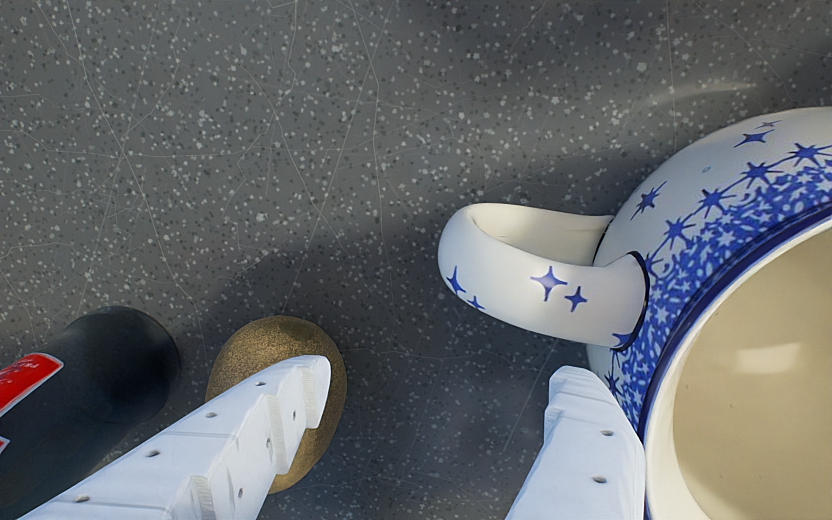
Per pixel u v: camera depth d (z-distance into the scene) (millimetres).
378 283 219
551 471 81
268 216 217
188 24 203
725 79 187
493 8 190
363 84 201
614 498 77
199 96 209
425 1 192
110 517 75
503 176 203
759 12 181
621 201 201
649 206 145
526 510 75
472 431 230
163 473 83
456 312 218
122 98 212
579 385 102
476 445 231
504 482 234
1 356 247
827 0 178
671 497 123
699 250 124
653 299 130
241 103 207
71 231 228
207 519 85
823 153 123
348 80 201
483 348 220
